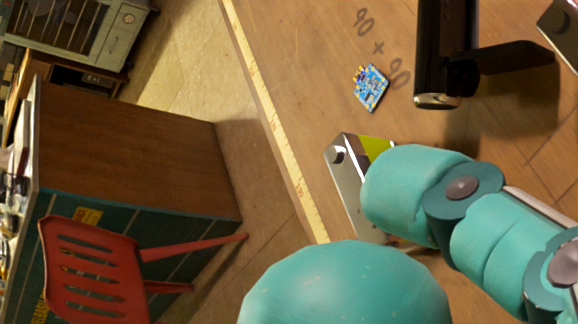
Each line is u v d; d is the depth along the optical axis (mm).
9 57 3530
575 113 331
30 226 1743
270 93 665
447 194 95
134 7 3410
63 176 1765
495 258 76
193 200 2028
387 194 107
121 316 1784
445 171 102
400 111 477
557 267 62
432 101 382
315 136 568
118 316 1808
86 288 1456
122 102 2283
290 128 609
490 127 391
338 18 594
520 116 371
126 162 2004
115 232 1886
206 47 2806
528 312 63
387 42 519
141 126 2225
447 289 368
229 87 2476
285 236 1822
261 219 1971
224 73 2556
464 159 106
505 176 365
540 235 72
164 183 2022
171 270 2152
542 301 59
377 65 521
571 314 52
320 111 573
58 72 3897
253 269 1913
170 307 2362
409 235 103
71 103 2097
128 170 1975
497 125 386
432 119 443
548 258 66
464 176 98
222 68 2588
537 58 348
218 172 2244
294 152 589
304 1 660
